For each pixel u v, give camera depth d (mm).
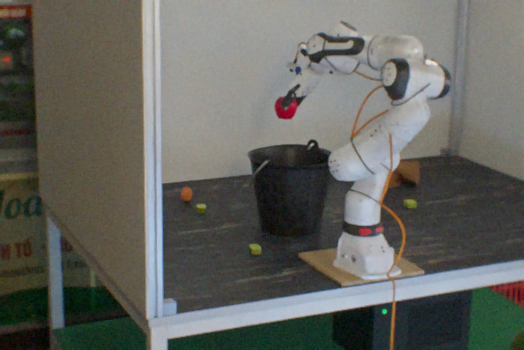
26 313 4308
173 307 2811
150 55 2603
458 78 4558
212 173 4206
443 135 4650
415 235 3532
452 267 3226
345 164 3039
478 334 4039
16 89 4186
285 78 4240
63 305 4370
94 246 3228
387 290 3116
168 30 3975
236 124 4198
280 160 3663
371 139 3020
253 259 3265
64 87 3392
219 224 3612
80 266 4360
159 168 2690
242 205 3843
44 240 4263
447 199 3972
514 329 4093
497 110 4378
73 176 3394
